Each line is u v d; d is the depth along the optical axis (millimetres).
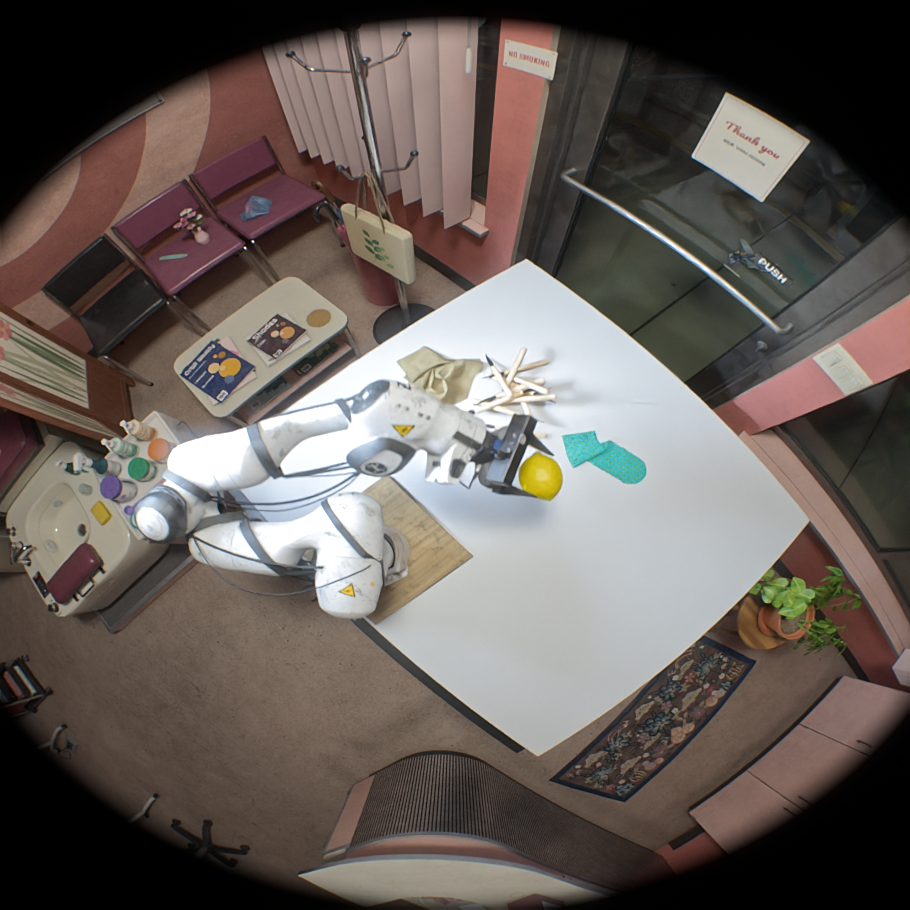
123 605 1773
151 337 2166
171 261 1723
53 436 1471
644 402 1215
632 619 1101
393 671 1848
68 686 1752
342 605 727
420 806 1193
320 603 748
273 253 2265
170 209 1571
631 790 1692
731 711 1780
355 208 1201
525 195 1265
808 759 1326
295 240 2282
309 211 2332
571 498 1163
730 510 1157
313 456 1182
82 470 1185
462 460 687
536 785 1717
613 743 1762
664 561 1131
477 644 1090
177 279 1693
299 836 1609
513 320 1260
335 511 759
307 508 1155
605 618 1102
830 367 891
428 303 2186
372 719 1797
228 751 1730
